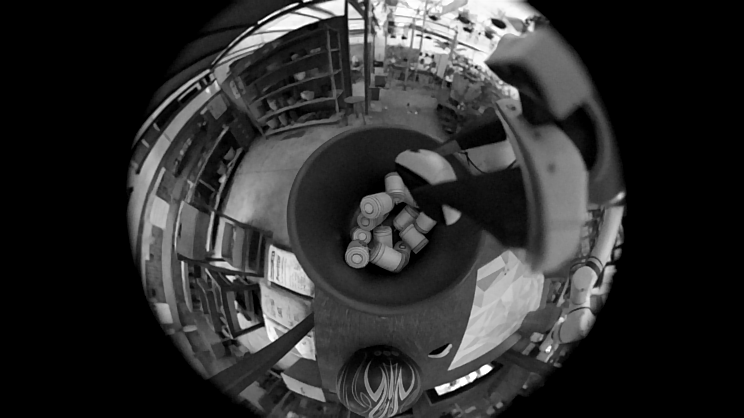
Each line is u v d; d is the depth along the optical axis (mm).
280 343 136
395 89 2743
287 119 1681
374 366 113
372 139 270
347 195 365
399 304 130
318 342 220
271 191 1377
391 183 323
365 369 102
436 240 296
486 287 303
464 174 221
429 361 172
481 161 326
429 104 2409
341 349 216
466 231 208
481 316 245
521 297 222
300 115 1760
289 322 532
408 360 136
